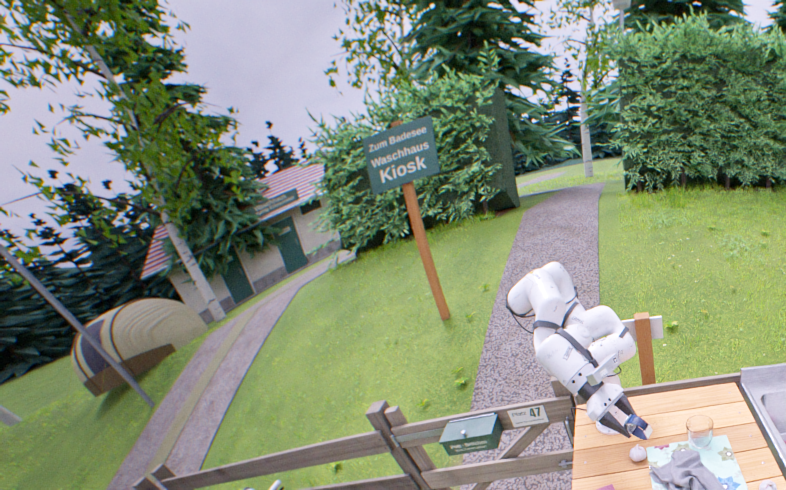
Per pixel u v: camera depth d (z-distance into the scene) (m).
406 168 1.810
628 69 3.440
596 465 1.074
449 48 4.017
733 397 1.333
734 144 4.494
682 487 1.001
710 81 3.825
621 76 3.433
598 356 1.000
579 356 0.746
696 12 5.468
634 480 1.030
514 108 4.818
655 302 2.926
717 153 4.257
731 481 1.026
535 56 4.697
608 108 6.464
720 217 3.869
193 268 2.947
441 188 3.775
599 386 0.756
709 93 3.957
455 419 1.321
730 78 3.728
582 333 0.789
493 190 3.983
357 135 2.801
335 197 2.934
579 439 1.162
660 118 4.027
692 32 3.159
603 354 1.008
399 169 1.783
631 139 4.081
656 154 4.209
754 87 3.762
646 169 4.504
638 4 5.122
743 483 1.020
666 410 1.276
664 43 3.299
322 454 1.188
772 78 3.849
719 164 4.542
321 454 1.186
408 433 1.295
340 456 1.232
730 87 3.850
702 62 3.566
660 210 3.928
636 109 3.841
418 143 1.738
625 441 1.155
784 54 3.495
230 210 4.438
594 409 0.737
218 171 3.552
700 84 3.720
